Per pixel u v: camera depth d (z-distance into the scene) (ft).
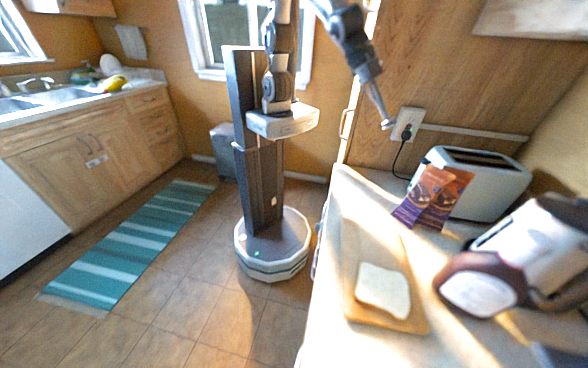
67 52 5.603
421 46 1.977
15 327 3.582
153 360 3.332
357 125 2.584
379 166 2.859
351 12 1.465
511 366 1.183
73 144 4.586
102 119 5.058
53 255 4.701
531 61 1.862
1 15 4.701
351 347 1.213
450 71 2.041
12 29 4.853
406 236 1.925
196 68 6.052
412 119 2.267
